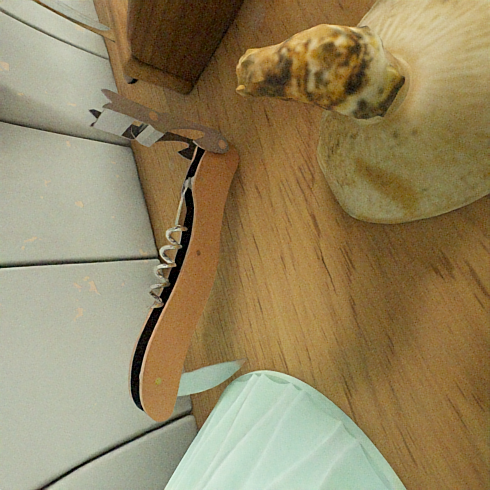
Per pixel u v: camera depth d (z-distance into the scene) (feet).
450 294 0.284
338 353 0.373
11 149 0.671
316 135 0.393
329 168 0.337
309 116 0.401
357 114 0.223
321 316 0.390
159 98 0.735
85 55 0.934
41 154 0.703
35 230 0.618
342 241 0.366
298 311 0.419
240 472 0.339
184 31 0.507
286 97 0.232
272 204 0.453
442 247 0.288
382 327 0.332
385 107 0.212
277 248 0.446
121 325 0.625
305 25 0.405
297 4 0.415
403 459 0.321
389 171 0.266
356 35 0.204
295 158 0.419
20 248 0.589
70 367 0.545
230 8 0.495
